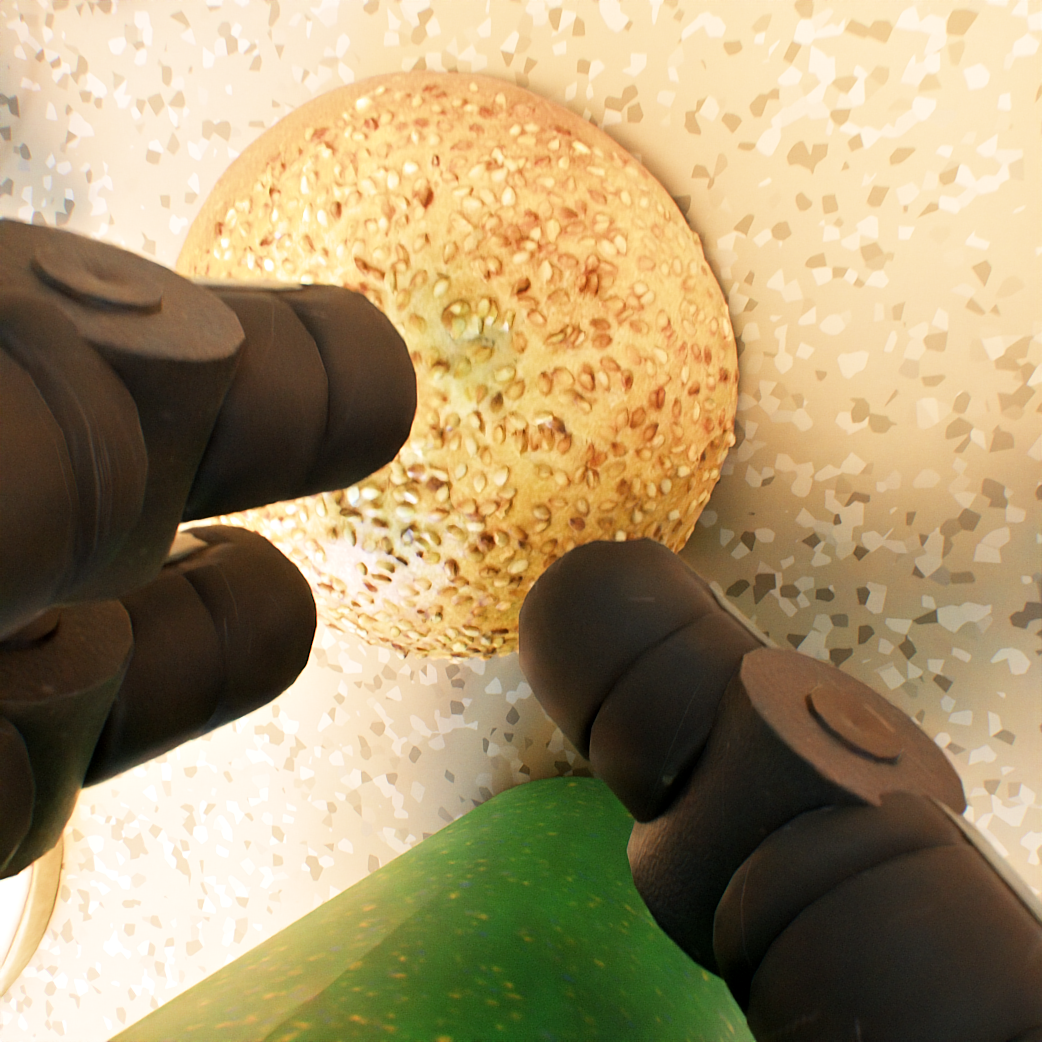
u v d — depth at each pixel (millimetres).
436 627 123
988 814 133
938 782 75
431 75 123
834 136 127
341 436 71
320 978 80
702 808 75
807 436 133
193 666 76
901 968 60
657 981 94
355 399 72
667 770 77
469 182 110
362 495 114
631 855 81
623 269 110
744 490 136
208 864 172
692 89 132
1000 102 121
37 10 159
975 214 124
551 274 107
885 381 129
